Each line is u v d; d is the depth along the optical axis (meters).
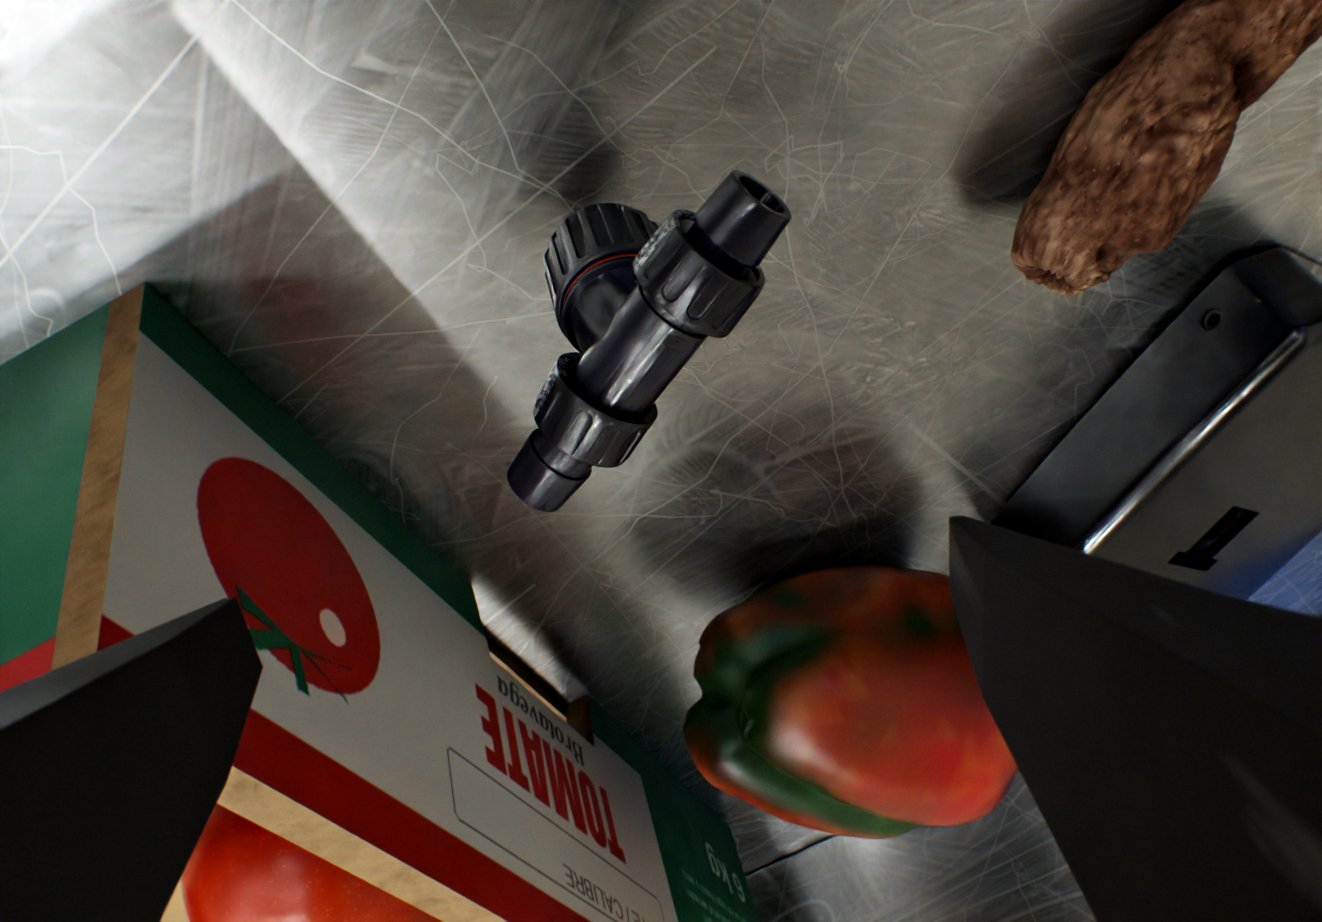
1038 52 0.235
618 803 0.327
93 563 0.169
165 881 0.109
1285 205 0.284
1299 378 0.279
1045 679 0.100
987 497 0.333
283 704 0.192
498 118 0.214
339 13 0.193
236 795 0.177
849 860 0.451
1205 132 0.225
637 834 0.329
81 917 0.098
